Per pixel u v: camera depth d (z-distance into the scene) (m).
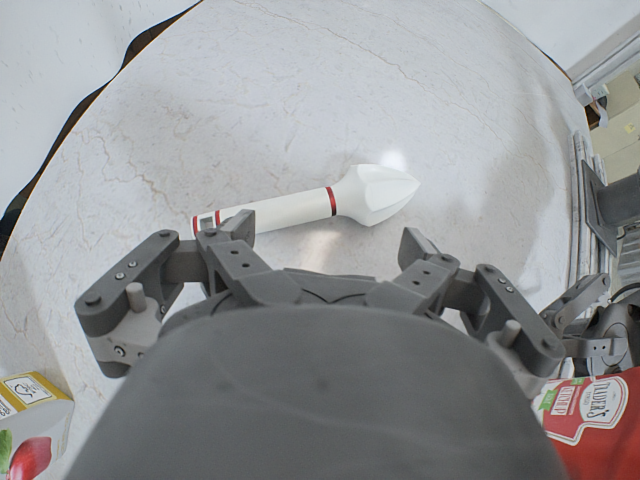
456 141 0.302
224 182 0.229
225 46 0.261
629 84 1.032
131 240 0.199
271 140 0.247
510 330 0.068
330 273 0.233
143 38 0.390
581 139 0.361
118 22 0.194
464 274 0.109
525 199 0.313
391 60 0.311
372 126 0.276
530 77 0.411
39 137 0.169
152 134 0.222
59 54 0.145
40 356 0.151
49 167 0.188
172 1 0.236
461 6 0.419
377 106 0.285
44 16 0.103
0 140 0.122
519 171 0.323
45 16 0.104
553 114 0.399
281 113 0.256
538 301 0.284
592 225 0.300
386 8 0.345
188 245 0.105
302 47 0.283
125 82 0.225
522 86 0.388
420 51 0.331
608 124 1.257
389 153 0.273
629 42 0.283
